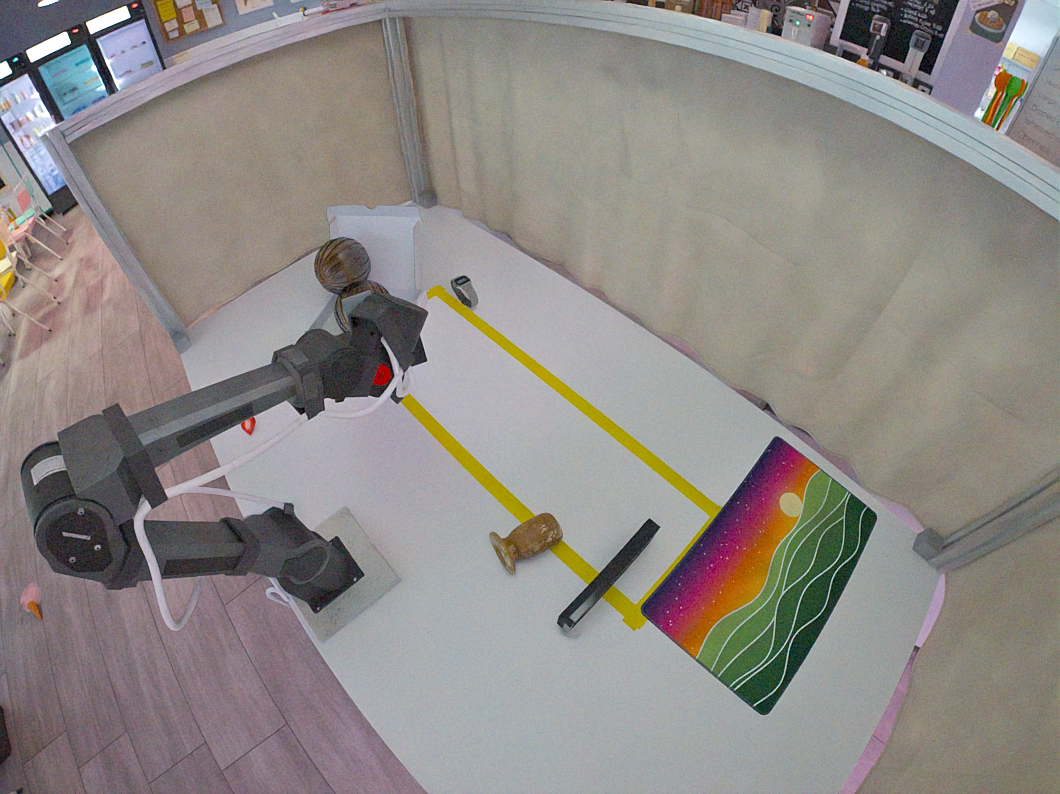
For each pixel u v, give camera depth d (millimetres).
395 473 682
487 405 760
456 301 919
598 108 635
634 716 471
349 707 1024
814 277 547
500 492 664
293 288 969
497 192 982
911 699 419
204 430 291
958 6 1485
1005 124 4400
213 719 943
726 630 530
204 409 289
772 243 559
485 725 466
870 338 527
